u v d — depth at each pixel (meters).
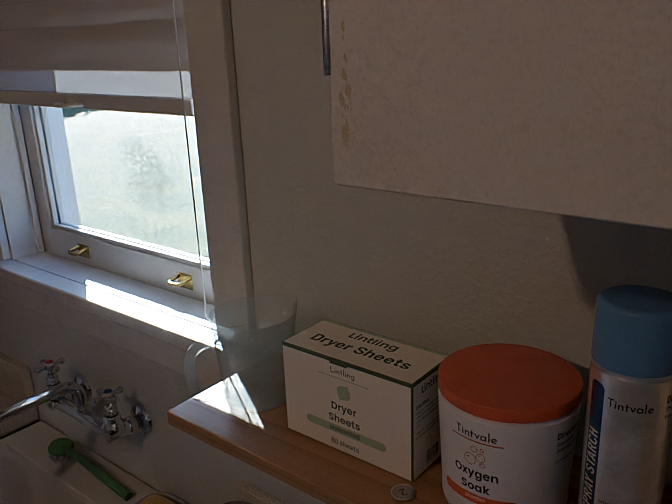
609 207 0.311
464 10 0.329
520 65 0.319
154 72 0.999
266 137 0.871
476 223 0.712
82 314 1.281
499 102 0.331
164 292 1.216
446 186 0.362
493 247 0.707
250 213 0.930
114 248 1.306
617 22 0.288
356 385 0.687
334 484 0.676
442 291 0.763
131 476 1.349
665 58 0.280
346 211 0.820
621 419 0.502
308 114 0.817
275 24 0.811
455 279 0.748
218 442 0.769
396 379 0.652
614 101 0.297
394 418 0.666
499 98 0.330
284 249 0.907
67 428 1.500
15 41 1.221
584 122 0.308
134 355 1.230
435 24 0.341
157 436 1.258
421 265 0.772
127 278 1.295
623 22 0.286
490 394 0.580
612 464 0.516
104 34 1.050
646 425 0.498
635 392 0.491
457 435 0.593
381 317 0.831
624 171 0.303
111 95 1.070
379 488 0.668
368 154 0.389
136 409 1.261
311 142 0.826
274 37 0.817
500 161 0.339
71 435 1.497
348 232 0.827
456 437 0.595
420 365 0.676
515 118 0.328
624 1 0.284
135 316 1.115
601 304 0.498
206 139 0.920
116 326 1.213
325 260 0.865
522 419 0.555
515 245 0.691
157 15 0.962
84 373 1.375
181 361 1.111
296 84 0.816
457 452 0.600
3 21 1.231
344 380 0.696
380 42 0.364
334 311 0.879
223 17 0.842
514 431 0.560
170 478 1.270
